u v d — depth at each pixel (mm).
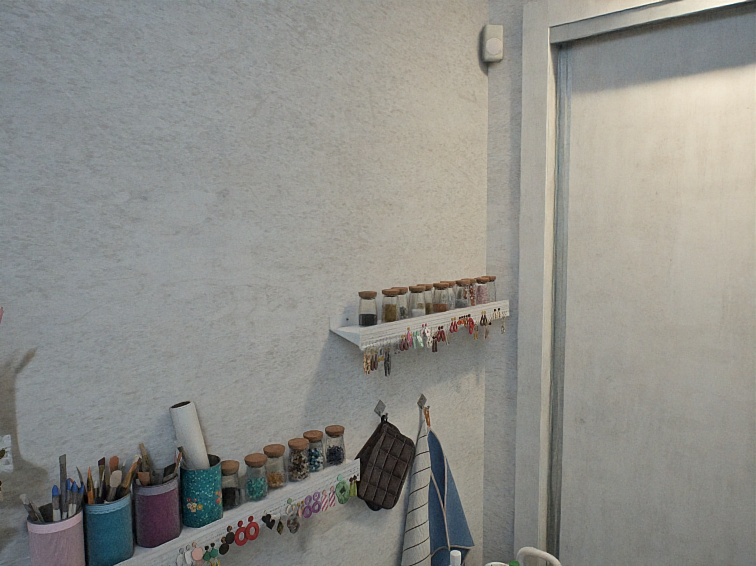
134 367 1067
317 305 1404
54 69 936
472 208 1897
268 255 1284
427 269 1731
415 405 1725
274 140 1278
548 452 1943
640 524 1773
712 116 1566
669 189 1649
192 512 1097
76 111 966
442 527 1711
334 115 1409
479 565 2070
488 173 1949
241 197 1222
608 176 1756
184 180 1121
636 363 1745
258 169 1250
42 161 931
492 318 1838
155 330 1094
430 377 1775
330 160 1408
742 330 1560
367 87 1490
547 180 1819
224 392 1218
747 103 1513
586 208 1806
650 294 1704
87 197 987
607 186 1760
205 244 1164
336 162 1423
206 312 1175
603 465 1833
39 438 952
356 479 1395
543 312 1852
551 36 1766
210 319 1182
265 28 1242
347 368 1496
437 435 1822
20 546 939
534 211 1841
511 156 1890
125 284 1046
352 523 1545
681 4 1533
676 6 1541
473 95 1863
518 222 1892
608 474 1825
